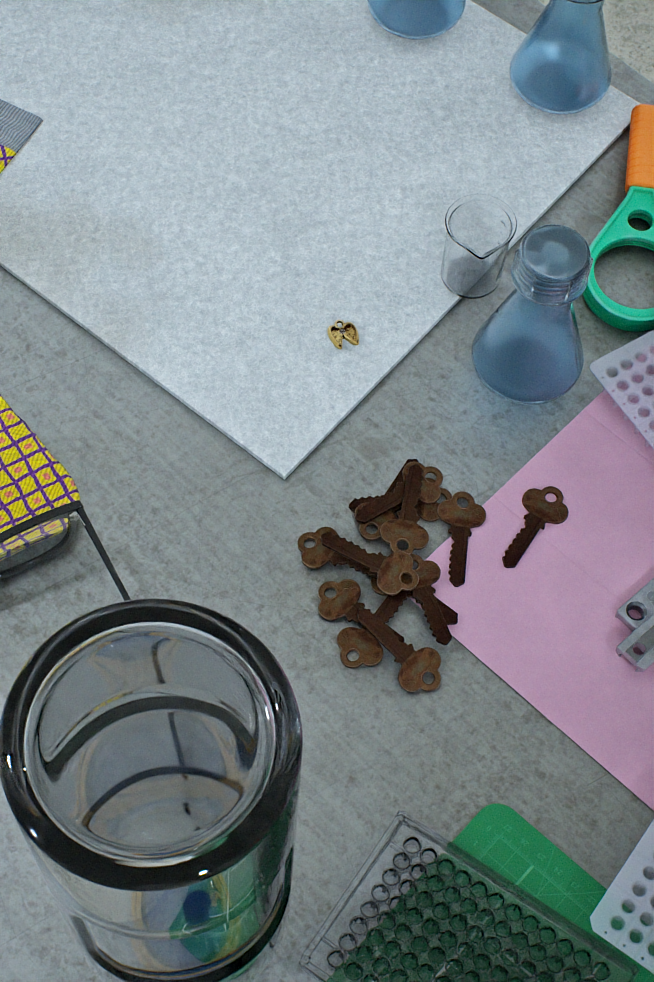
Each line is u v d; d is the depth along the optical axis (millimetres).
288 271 892
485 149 932
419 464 833
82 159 930
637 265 899
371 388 858
